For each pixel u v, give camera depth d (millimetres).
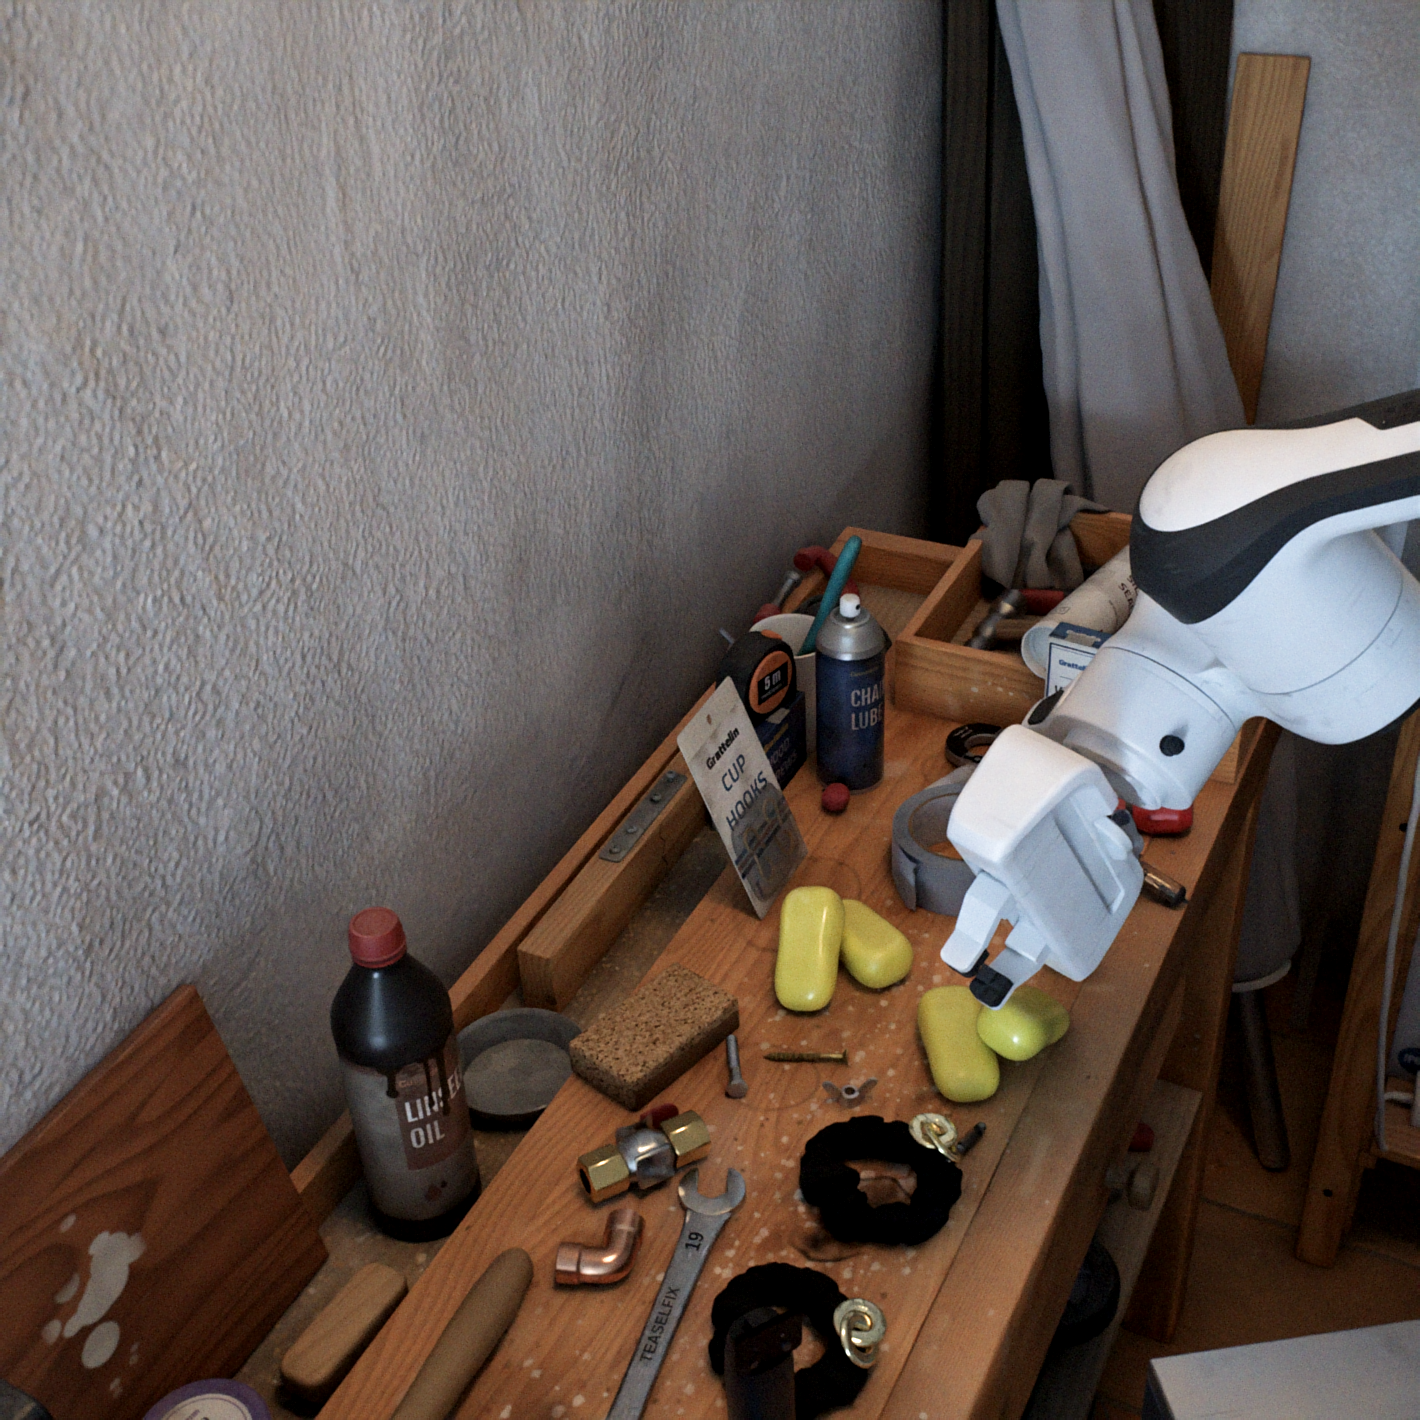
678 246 1506
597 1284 1138
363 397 1166
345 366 1142
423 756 1327
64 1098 1050
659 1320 1104
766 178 1629
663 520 1594
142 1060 1086
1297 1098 2395
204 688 1085
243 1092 1155
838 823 1505
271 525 1106
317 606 1165
